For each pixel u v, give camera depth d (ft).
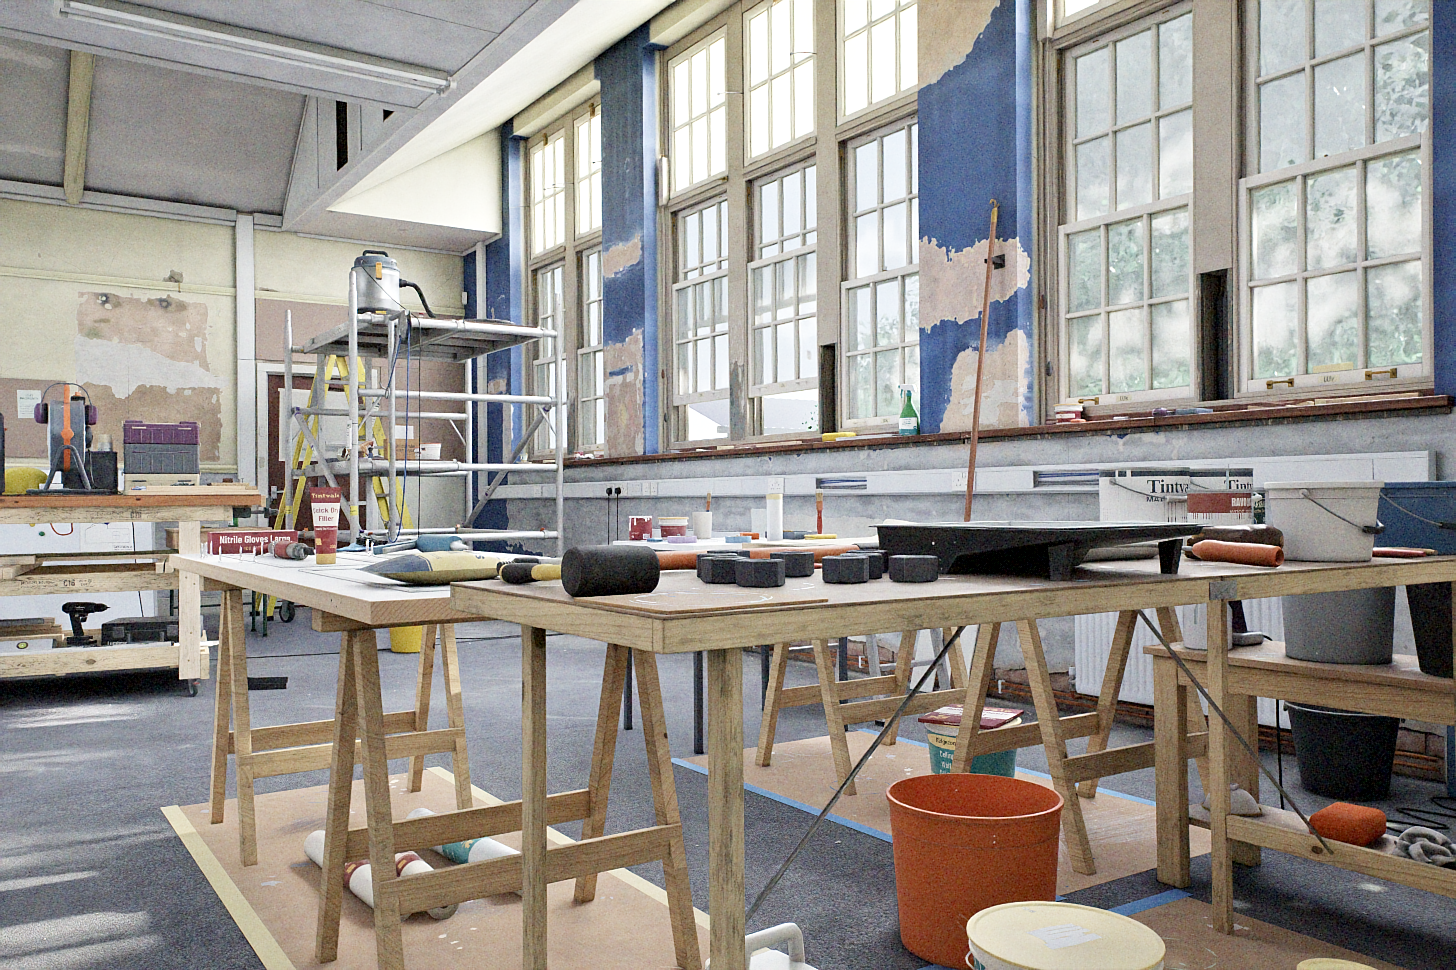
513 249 31.890
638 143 25.735
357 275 25.618
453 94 21.293
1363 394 12.917
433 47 19.105
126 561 24.051
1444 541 6.528
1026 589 4.360
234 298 31.180
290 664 21.025
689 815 10.726
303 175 29.879
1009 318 16.602
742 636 3.627
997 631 9.819
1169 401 14.975
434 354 30.112
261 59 19.618
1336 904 8.358
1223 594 5.043
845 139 20.692
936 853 7.220
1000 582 4.711
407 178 30.791
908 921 7.469
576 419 29.522
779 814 10.734
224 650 10.258
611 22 22.124
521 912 8.255
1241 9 14.393
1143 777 12.072
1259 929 7.868
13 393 28.339
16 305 28.431
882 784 11.811
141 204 29.754
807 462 20.587
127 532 24.172
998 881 7.116
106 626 18.432
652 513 25.254
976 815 8.168
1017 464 16.479
